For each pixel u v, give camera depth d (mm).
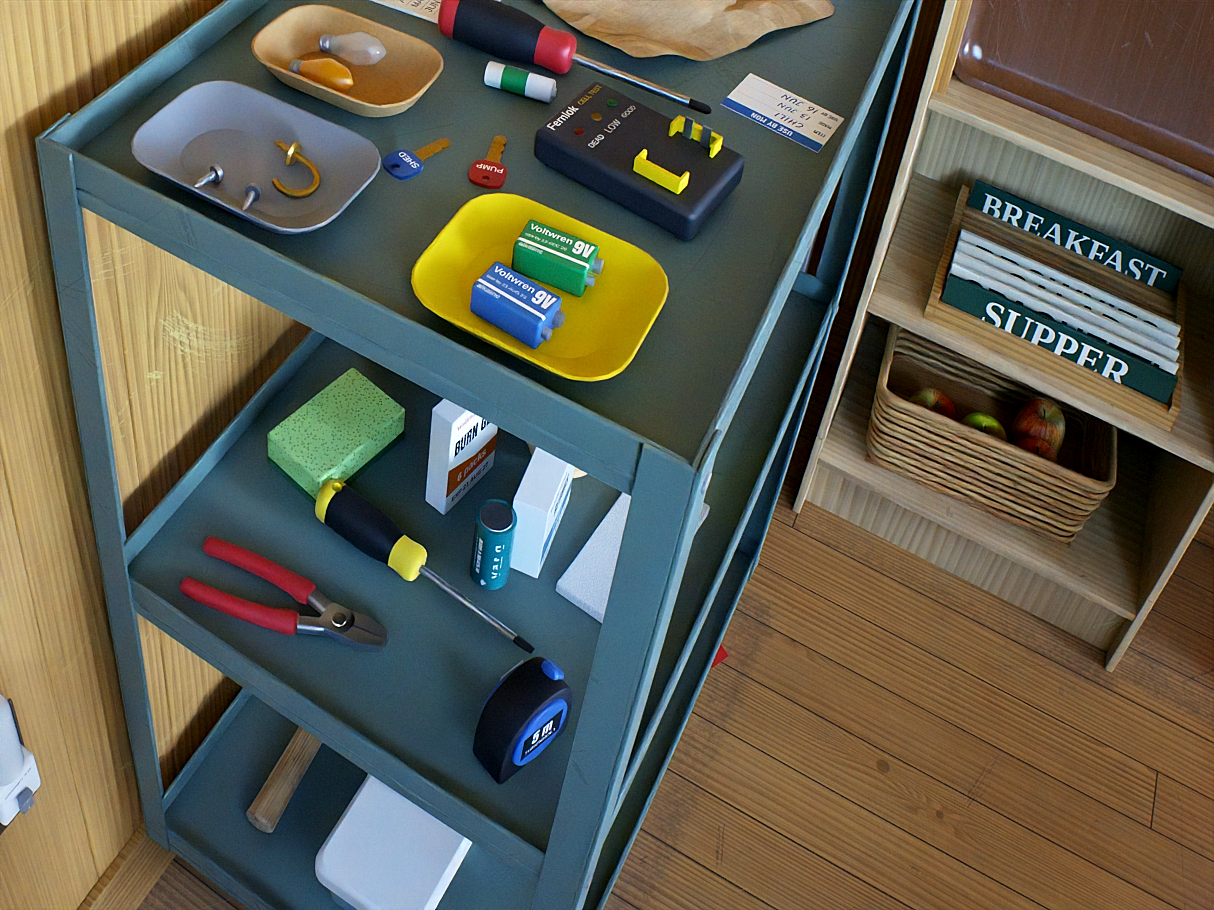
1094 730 1391
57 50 767
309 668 916
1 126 744
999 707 1425
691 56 841
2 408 833
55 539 940
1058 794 1334
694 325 651
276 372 1108
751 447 1071
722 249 696
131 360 955
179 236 698
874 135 1094
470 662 919
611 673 647
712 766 1389
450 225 685
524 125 785
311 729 884
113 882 1201
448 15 839
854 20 894
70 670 1021
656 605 601
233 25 870
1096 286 1430
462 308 653
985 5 1267
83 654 1032
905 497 1542
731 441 1076
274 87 816
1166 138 1194
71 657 1016
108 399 944
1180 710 1401
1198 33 1136
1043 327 1342
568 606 954
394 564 968
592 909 1125
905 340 1704
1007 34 1264
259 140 765
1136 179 1176
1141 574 1433
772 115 796
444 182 741
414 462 1062
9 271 794
